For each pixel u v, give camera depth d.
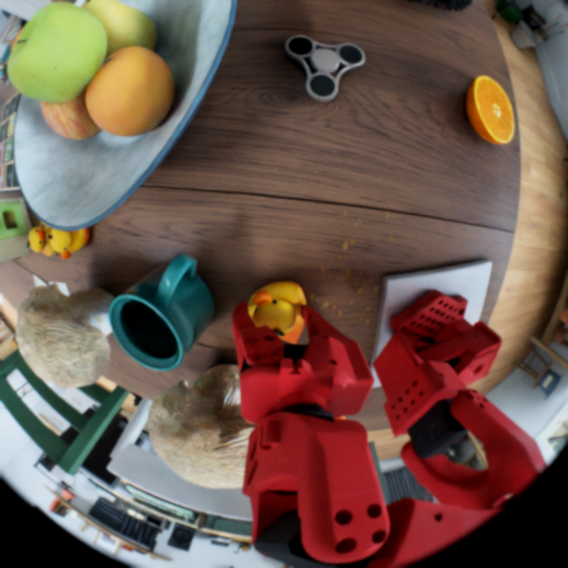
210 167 0.186
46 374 0.093
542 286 0.796
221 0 0.099
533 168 0.717
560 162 0.637
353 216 0.180
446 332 0.148
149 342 0.167
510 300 0.854
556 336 0.545
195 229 0.195
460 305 0.151
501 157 0.152
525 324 0.853
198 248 0.197
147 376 0.235
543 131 0.646
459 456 0.762
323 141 0.174
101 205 0.129
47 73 0.064
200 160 0.186
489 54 0.129
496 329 0.890
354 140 0.171
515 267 0.824
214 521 0.419
